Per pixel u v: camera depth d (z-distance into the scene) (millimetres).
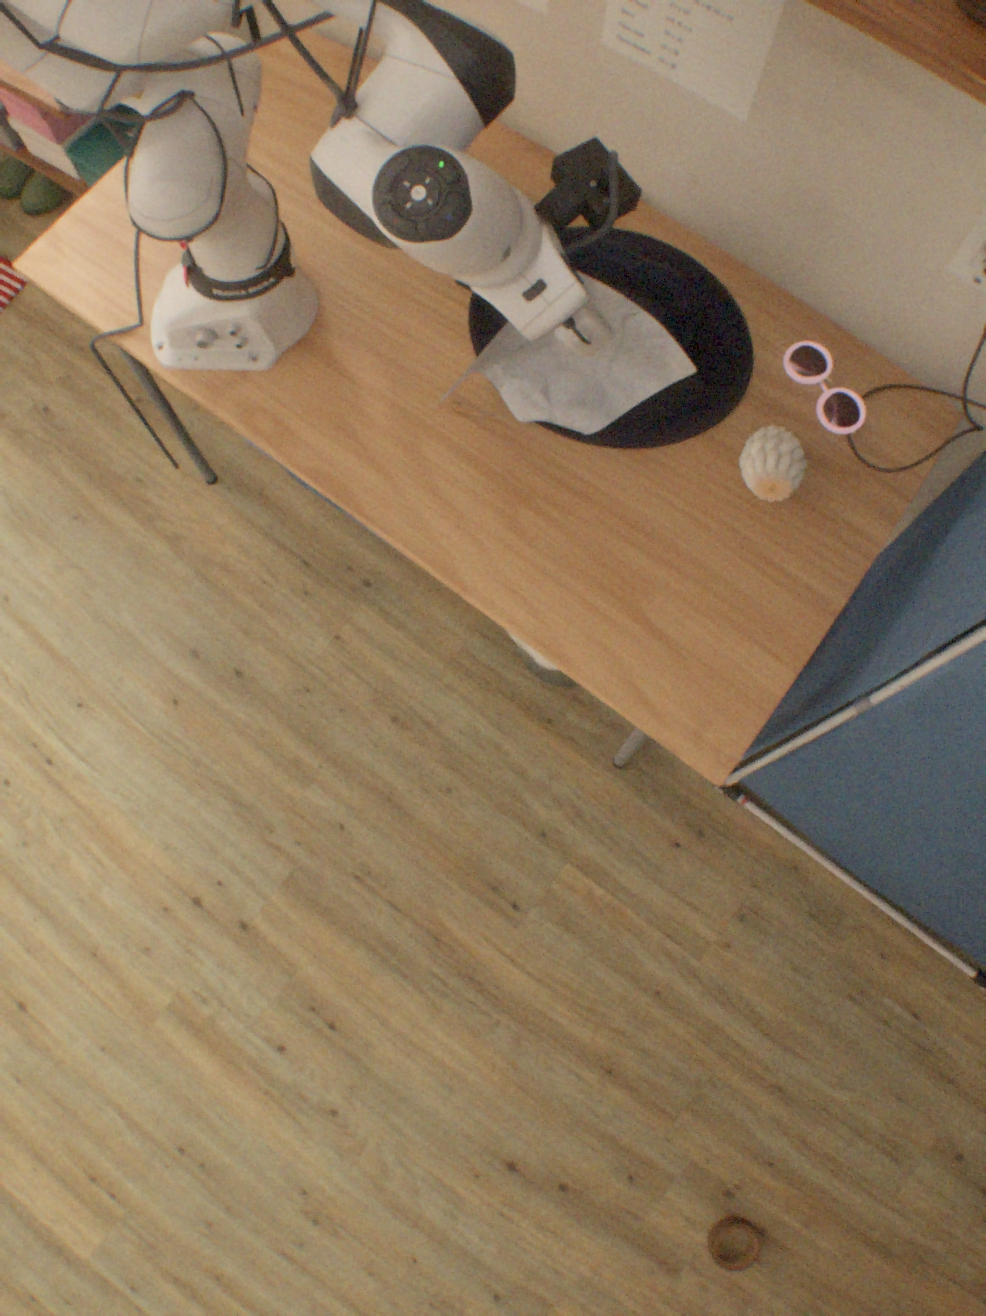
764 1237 1575
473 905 1734
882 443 1148
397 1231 1585
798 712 1336
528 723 1815
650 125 1133
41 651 1853
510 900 1736
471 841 1762
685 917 1726
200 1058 1663
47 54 695
